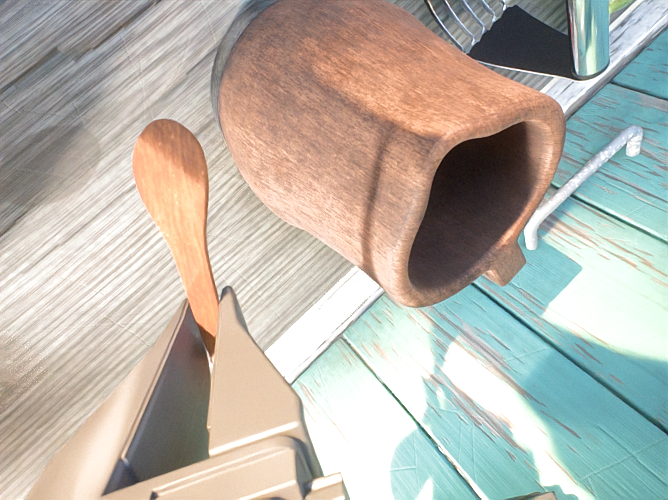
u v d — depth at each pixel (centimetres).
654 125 45.6
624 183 43.8
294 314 47.1
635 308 38.5
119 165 29.5
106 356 36.7
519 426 37.3
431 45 21.8
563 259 42.5
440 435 39.1
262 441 10.4
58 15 24.2
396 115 18.9
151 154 15.2
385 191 18.9
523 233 45.1
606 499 33.5
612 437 35.0
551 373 38.3
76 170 28.3
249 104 24.2
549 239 43.8
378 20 22.8
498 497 35.7
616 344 37.8
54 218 29.1
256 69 24.0
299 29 23.2
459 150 28.1
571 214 44.3
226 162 33.4
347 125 20.2
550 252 43.2
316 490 9.9
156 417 13.0
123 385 13.7
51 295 31.6
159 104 28.9
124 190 30.5
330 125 20.8
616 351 37.6
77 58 25.5
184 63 28.5
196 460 14.7
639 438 34.5
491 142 25.8
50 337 33.2
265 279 42.0
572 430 36.0
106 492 10.6
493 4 40.2
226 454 10.3
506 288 43.0
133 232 32.3
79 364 35.7
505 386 39.0
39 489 11.1
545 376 38.4
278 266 42.0
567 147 47.8
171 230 15.6
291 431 10.6
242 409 11.4
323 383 45.2
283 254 41.6
